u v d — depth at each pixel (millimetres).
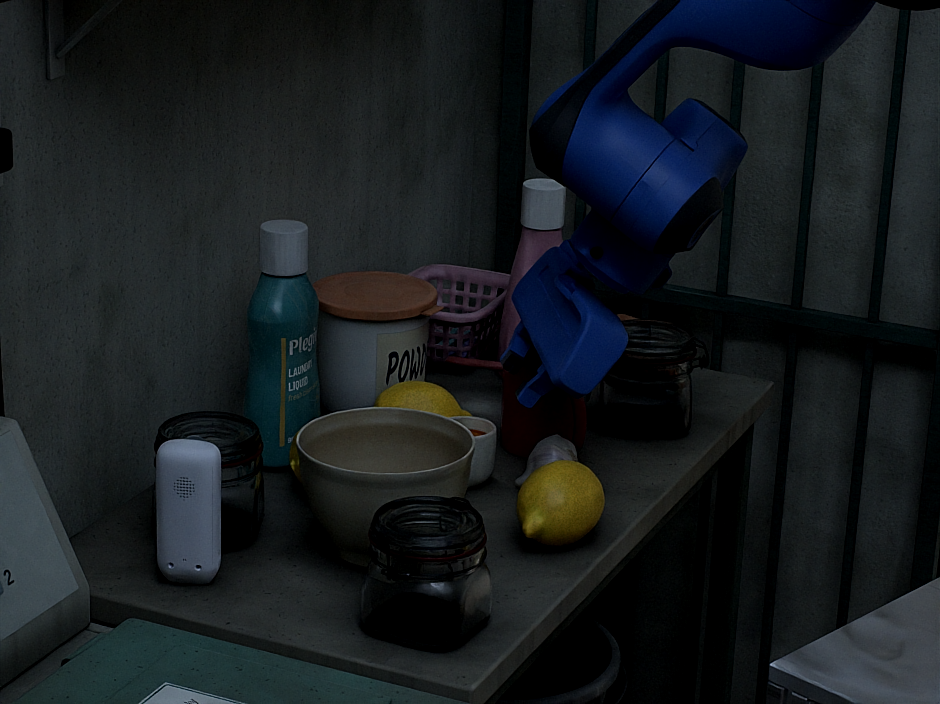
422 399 2291
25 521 1793
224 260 2313
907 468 2728
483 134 2829
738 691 2916
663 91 2671
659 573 2912
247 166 2322
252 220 2352
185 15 2160
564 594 2039
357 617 1979
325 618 1975
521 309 2252
